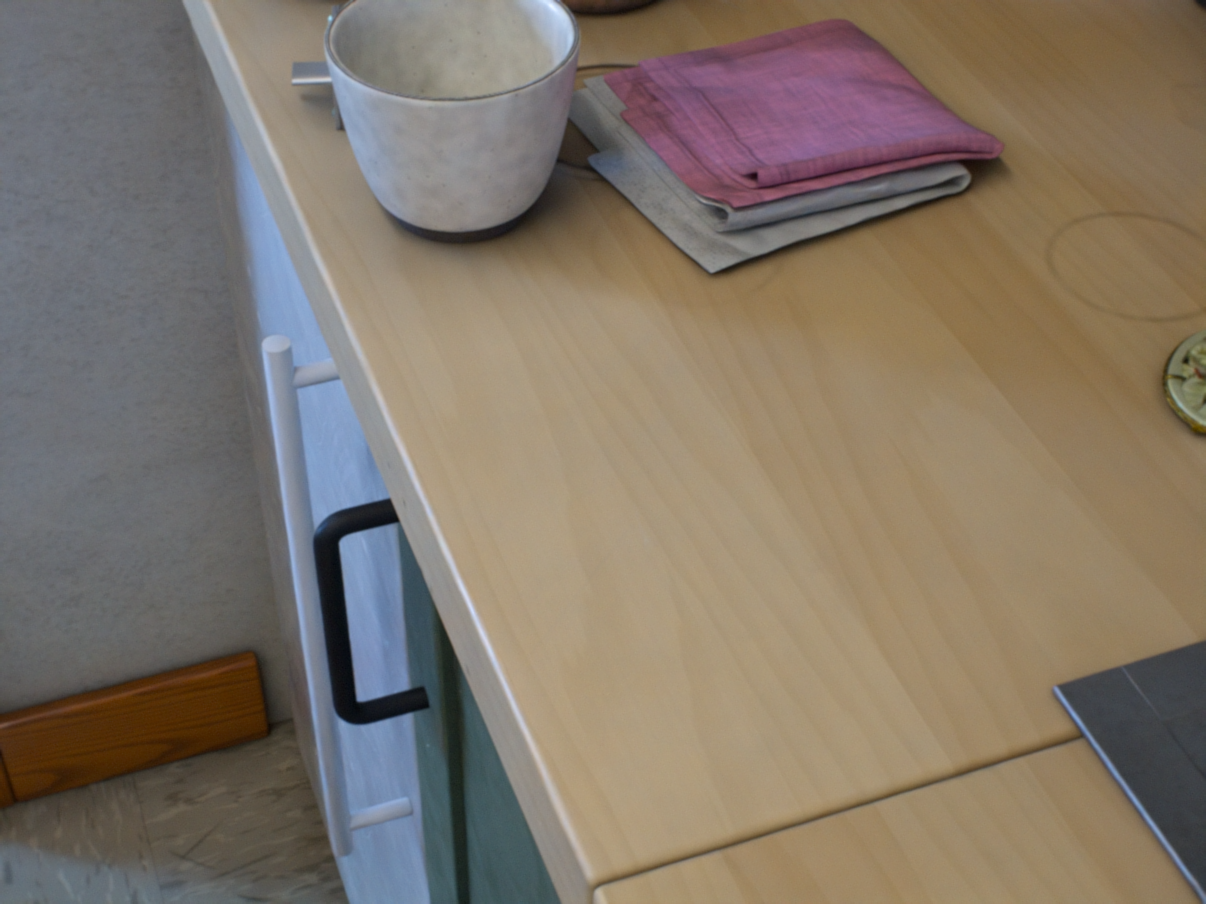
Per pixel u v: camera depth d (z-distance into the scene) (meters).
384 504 0.714
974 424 0.581
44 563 1.454
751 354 0.605
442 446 0.571
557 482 0.560
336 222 0.656
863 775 0.480
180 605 1.533
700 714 0.495
